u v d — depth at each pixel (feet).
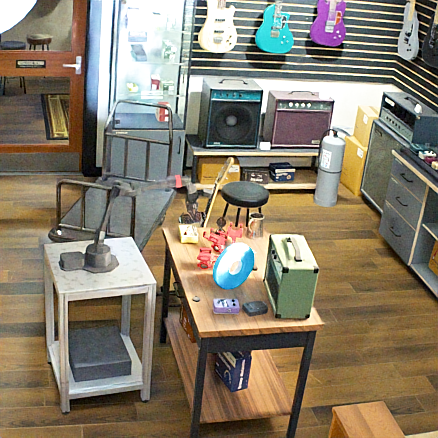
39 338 13.992
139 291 11.519
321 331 15.204
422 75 20.385
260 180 21.337
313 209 20.765
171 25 19.055
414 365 14.348
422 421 12.774
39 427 11.734
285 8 20.412
